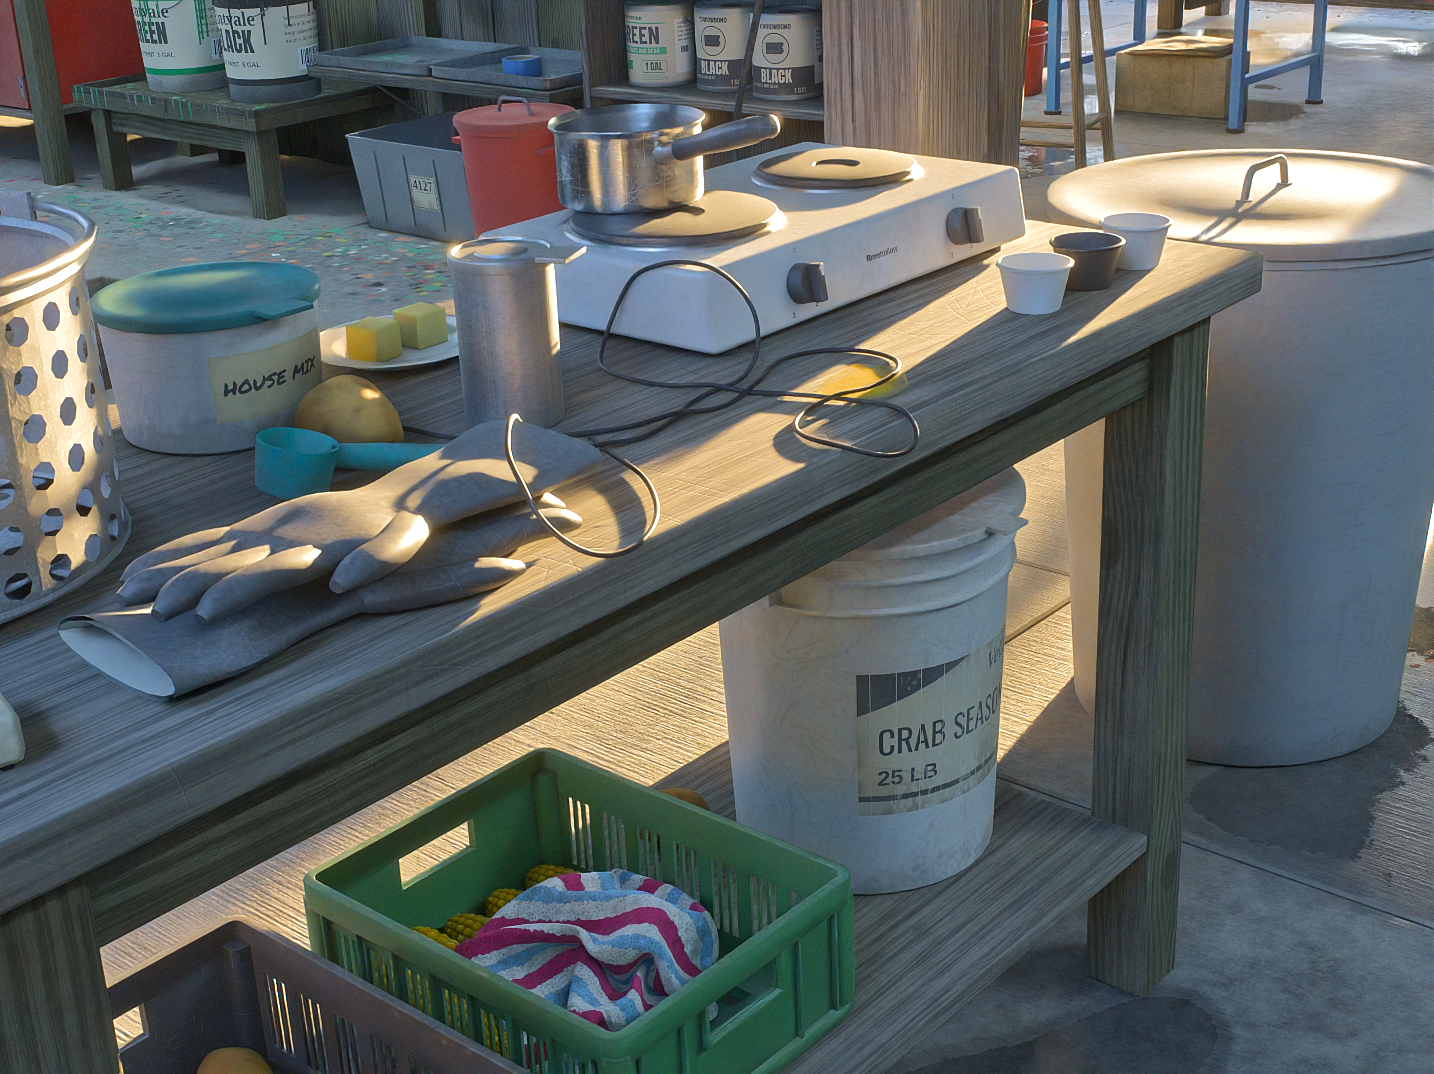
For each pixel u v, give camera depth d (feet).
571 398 4.914
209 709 3.401
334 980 5.101
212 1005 5.359
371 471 4.482
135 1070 5.204
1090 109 21.890
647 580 4.057
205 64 19.473
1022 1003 6.741
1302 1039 6.495
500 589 3.828
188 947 5.250
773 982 5.299
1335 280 7.218
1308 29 26.586
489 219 15.520
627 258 5.210
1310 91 21.610
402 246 17.278
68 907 3.254
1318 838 7.640
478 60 17.343
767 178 5.962
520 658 4.071
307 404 4.510
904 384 4.905
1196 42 21.319
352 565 3.519
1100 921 6.745
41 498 3.697
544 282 4.579
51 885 3.100
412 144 18.282
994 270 5.880
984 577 5.915
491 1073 4.742
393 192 17.564
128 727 3.351
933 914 6.102
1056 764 8.266
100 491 3.884
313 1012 5.230
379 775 3.836
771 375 5.019
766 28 14.684
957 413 4.823
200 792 3.286
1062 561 10.244
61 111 20.231
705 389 4.936
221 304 4.596
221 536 3.685
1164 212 7.712
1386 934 7.027
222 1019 5.398
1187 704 6.477
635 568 4.019
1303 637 7.883
